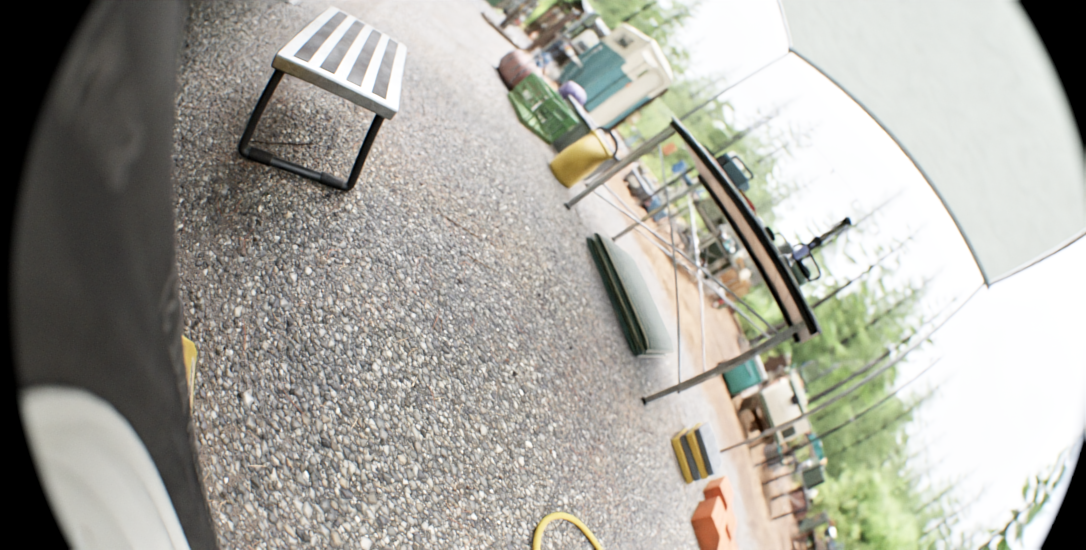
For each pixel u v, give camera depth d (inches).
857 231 562.46
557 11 400.70
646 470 35.39
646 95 215.46
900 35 15.67
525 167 55.55
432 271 25.13
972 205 19.07
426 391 19.19
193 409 7.13
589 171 66.59
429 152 33.15
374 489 12.98
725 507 42.65
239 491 7.28
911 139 30.14
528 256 39.41
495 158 47.04
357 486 12.35
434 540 13.61
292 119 18.35
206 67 10.51
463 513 16.09
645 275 87.77
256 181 14.31
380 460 14.24
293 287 14.67
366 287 19.21
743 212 40.38
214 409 8.12
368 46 17.93
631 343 50.81
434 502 15.17
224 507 6.20
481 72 69.56
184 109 9.04
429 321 22.40
